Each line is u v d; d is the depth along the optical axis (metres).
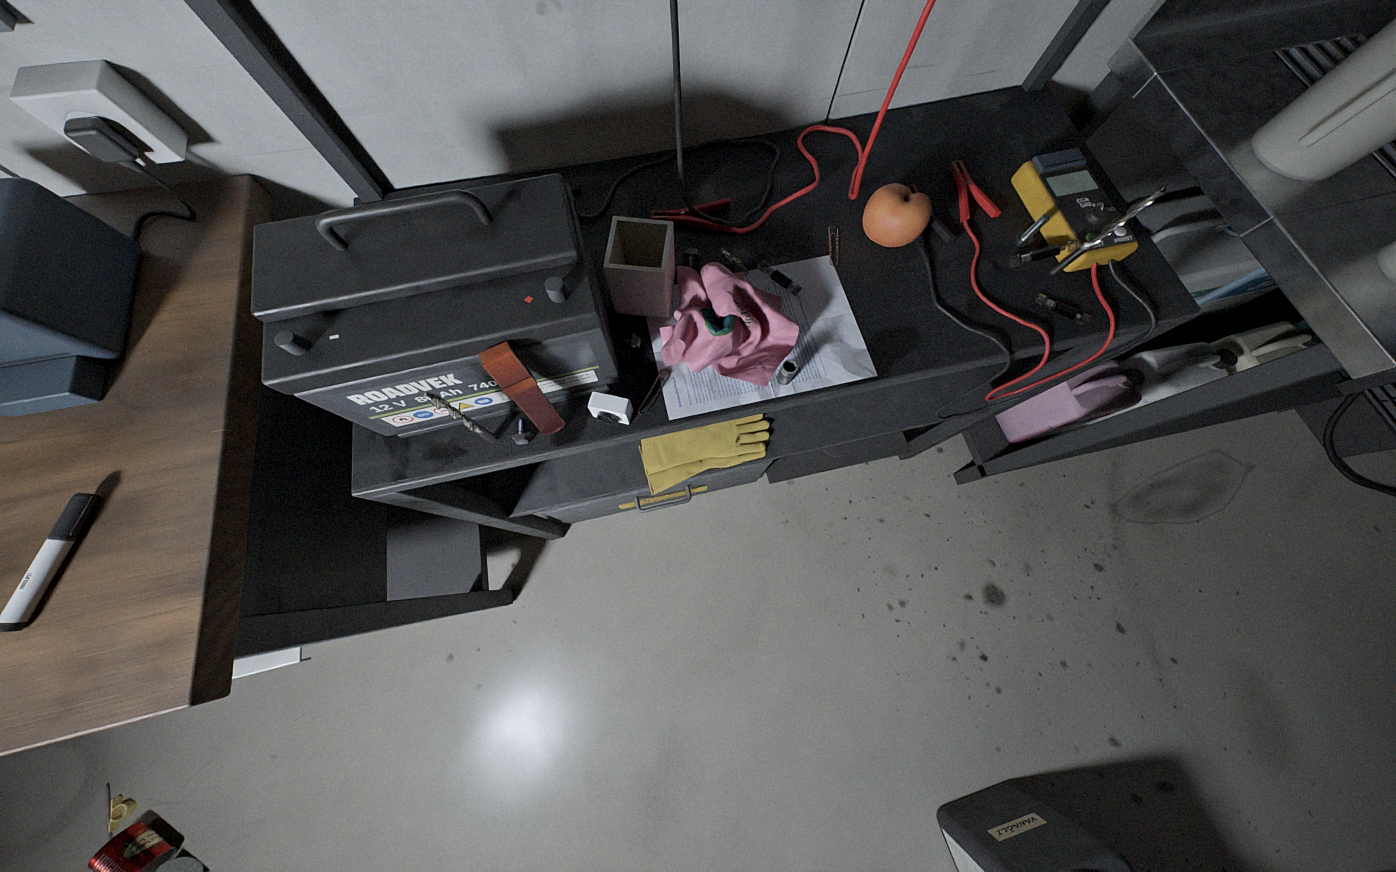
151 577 0.467
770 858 1.112
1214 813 1.156
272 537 0.631
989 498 1.407
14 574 0.468
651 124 0.703
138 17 0.483
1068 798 1.160
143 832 1.087
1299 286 0.622
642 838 1.122
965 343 0.622
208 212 0.618
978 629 1.284
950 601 1.307
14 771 1.163
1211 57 0.734
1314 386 1.376
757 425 0.985
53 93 0.489
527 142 0.686
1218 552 1.362
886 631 1.279
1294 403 1.358
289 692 1.219
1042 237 0.682
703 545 1.351
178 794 1.148
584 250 0.461
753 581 1.319
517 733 1.191
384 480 0.552
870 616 1.292
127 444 0.512
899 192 0.615
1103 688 1.241
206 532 0.482
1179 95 0.707
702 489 1.279
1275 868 1.124
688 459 0.956
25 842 1.118
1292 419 1.502
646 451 0.959
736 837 1.125
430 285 0.429
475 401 0.538
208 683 0.449
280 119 0.592
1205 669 1.260
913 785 1.163
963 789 1.163
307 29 0.516
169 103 0.554
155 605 0.459
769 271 0.654
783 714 1.210
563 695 1.220
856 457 1.358
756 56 0.646
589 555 1.338
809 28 0.629
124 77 0.523
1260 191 0.646
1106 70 0.815
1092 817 1.149
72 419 0.521
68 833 1.124
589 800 1.146
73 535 0.472
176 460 0.507
